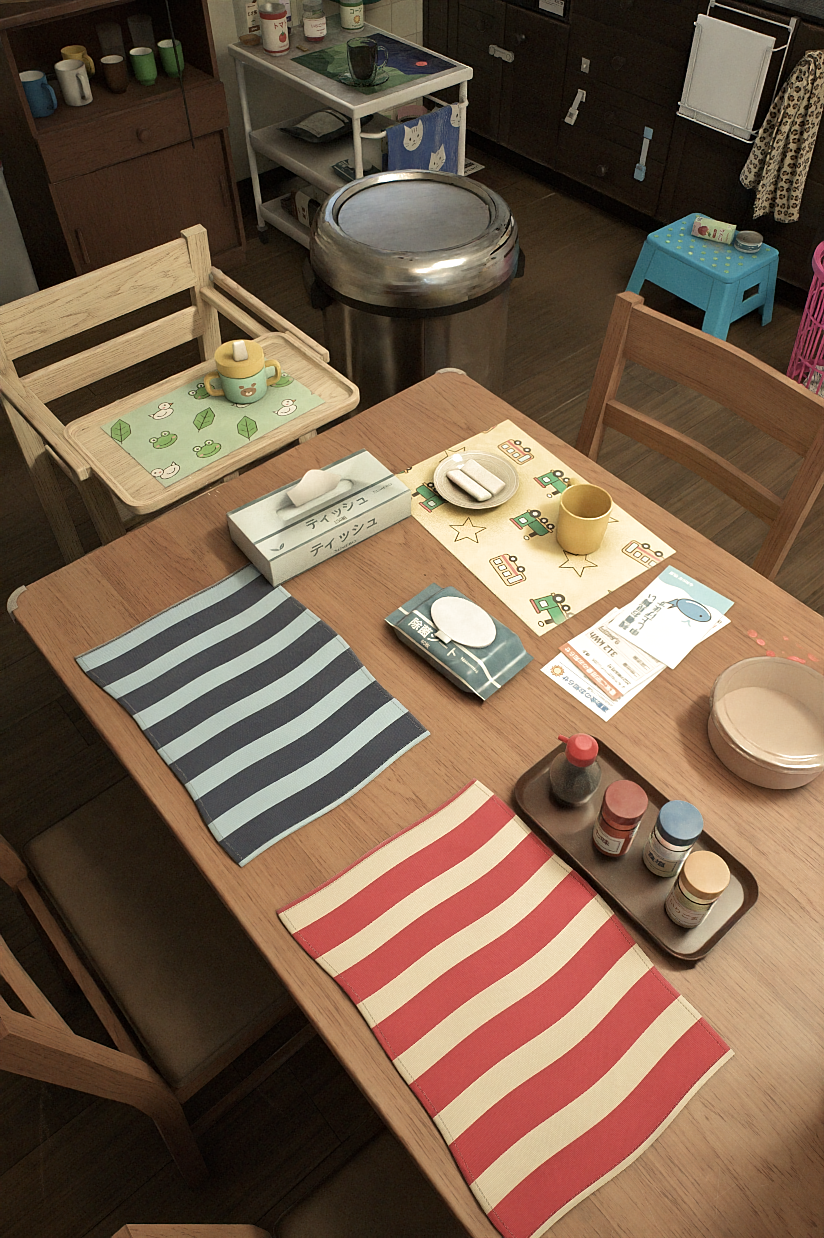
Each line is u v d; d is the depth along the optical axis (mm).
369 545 1252
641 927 900
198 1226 781
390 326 1750
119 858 1238
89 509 1465
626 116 2950
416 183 1860
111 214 2655
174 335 1723
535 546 1247
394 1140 1023
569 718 1070
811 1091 815
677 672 1112
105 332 2814
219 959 1150
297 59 2593
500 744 1047
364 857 956
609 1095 812
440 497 1310
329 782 1014
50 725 1895
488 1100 810
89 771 1825
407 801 1001
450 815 987
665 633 1148
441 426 1415
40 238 2782
